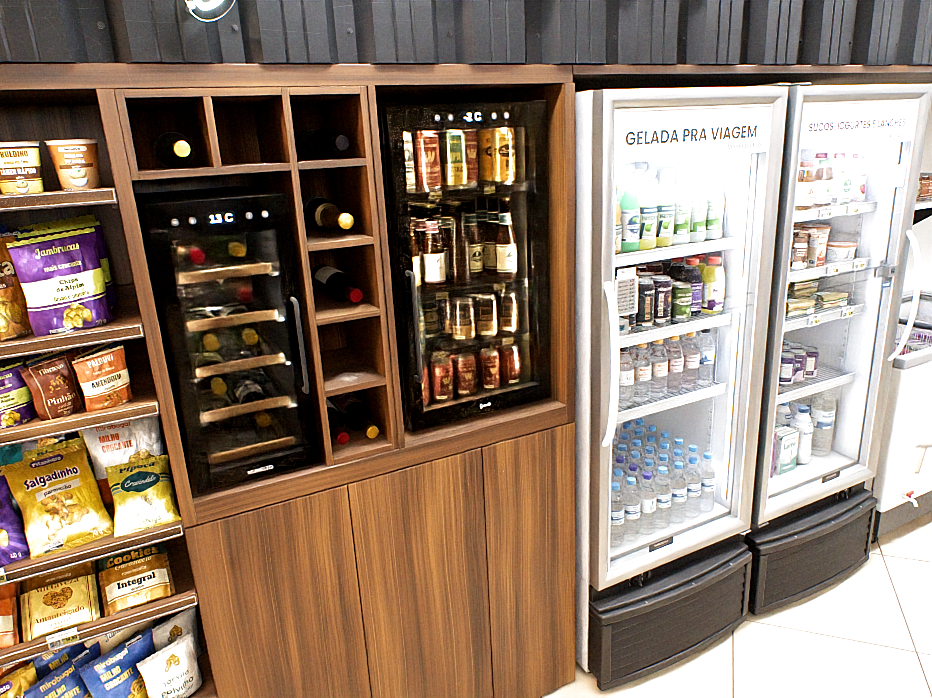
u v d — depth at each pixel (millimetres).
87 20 1254
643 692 2236
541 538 2054
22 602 1499
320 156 1612
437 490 1833
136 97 1294
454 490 1859
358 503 1729
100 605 1565
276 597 1686
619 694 2233
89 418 1389
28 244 1301
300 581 1707
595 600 2172
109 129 1281
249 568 1633
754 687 2233
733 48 1929
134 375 1584
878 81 2778
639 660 2246
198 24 1304
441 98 2067
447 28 1572
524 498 1983
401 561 1835
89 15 1253
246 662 1692
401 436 1740
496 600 2031
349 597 1786
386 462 1738
